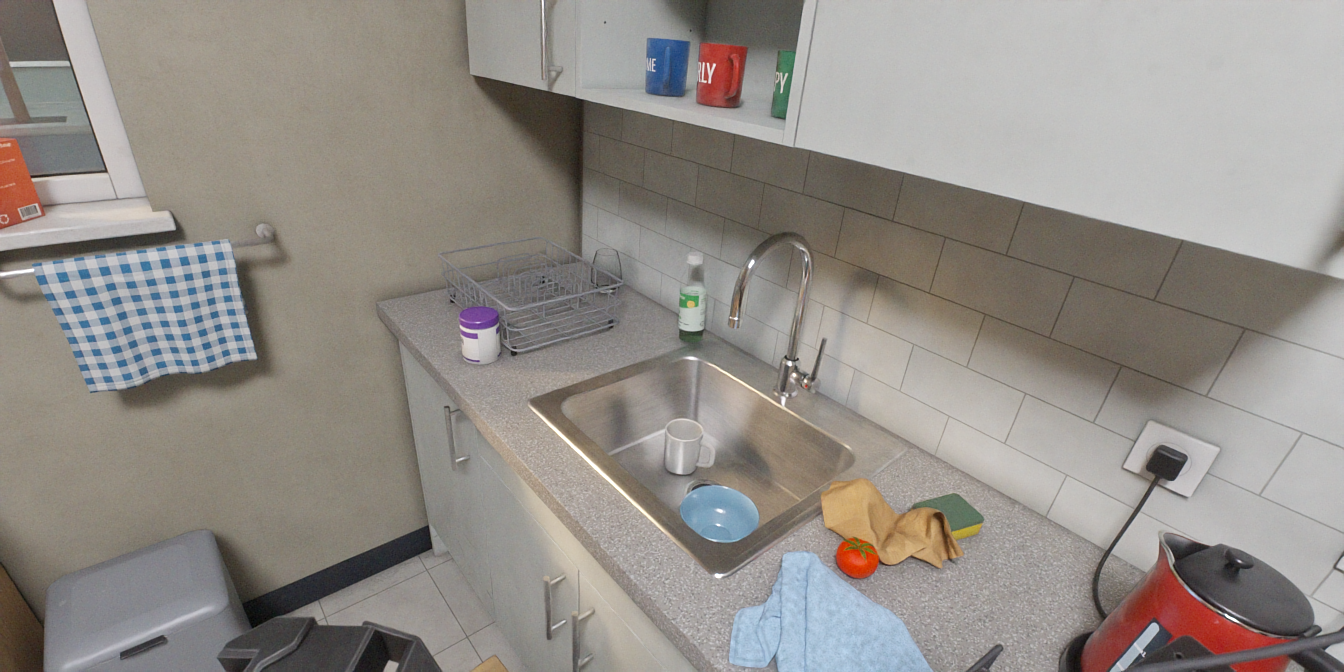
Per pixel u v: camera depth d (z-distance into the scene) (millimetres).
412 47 1326
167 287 1119
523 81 1225
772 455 1239
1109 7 488
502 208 1633
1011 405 957
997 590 817
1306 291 663
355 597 1752
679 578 798
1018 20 540
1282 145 431
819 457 1146
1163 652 298
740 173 1270
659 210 1505
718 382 1320
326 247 1376
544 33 1055
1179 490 799
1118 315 812
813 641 687
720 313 1431
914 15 609
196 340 1179
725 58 926
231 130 1171
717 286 1415
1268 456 725
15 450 1141
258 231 1256
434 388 1411
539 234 1743
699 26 1196
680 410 1396
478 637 1674
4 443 1125
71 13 1042
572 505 904
